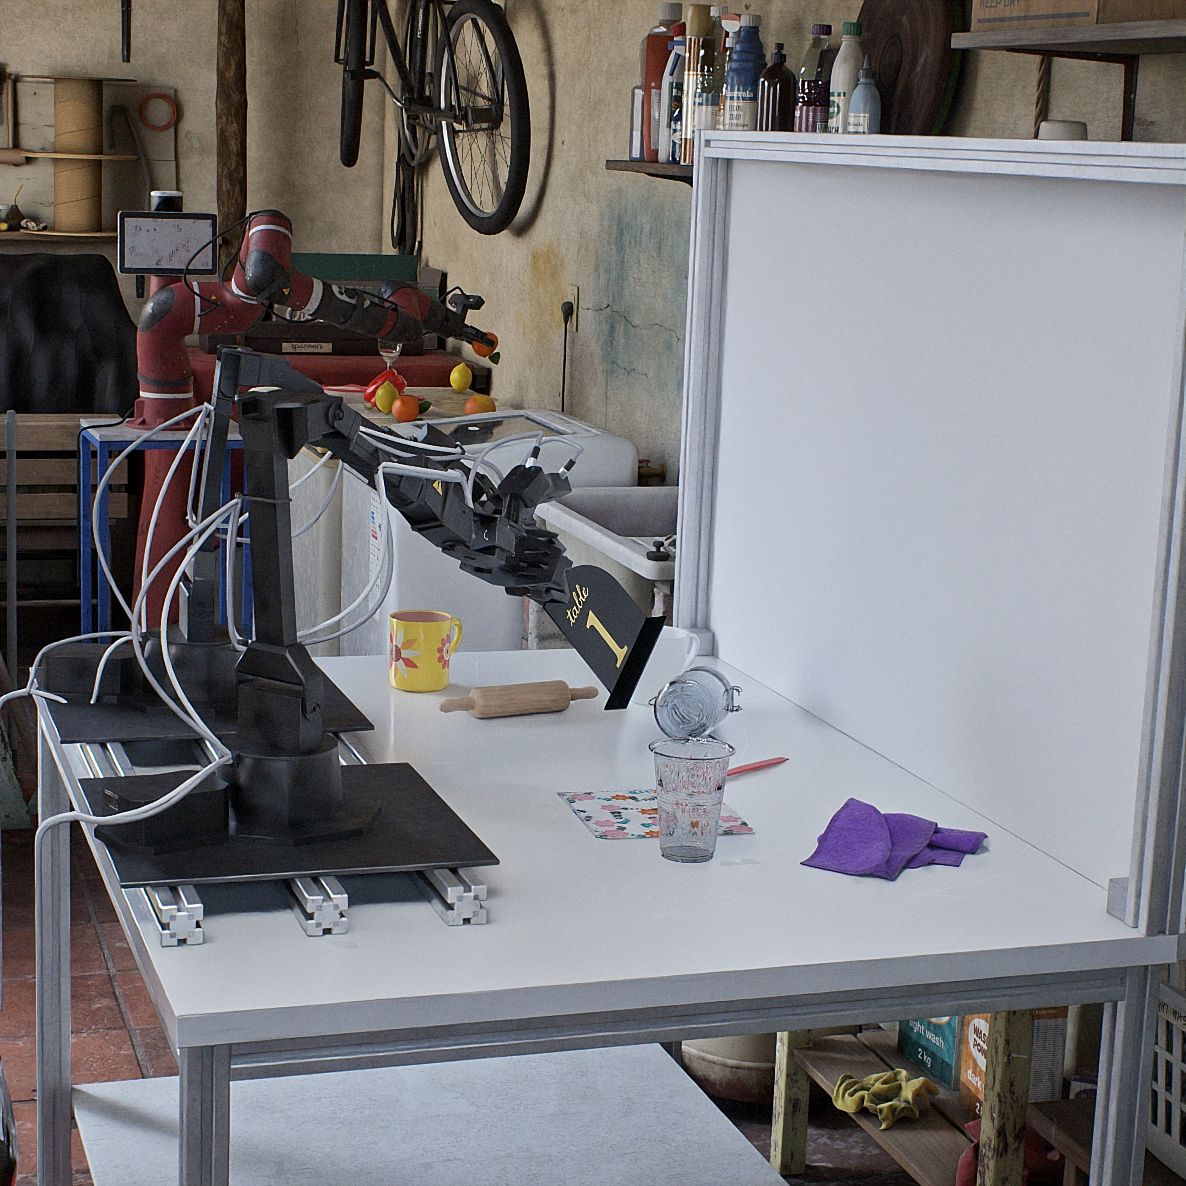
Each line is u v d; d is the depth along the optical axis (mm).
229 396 2924
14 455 5506
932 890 2487
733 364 3473
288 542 2421
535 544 2736
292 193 8130
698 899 2428
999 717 2725
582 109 6089
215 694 2955
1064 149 2475
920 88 4032
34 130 7814
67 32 7803
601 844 2603
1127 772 2464
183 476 6704
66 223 7660
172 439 6042
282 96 8055
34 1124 3872
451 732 3062
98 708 2927
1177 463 2298
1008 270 2678
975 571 2772
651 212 5594
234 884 2419
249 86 8015
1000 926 2380
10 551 5545
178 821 2378
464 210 6753
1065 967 2342
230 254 7879
